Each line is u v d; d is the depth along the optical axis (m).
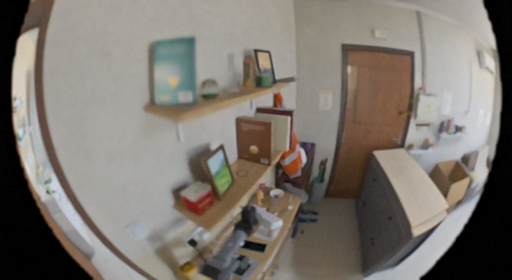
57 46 0.134
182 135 0.555
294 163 1.292
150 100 0.448
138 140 0.404
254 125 0.841
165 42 0.409
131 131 0.383
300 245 1.225
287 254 1.116
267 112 1.054
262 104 1.184
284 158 1.306
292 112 0.983
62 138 0.160
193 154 0.623
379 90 1.562
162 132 0.492
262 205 1.032
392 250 0.411
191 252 0.520
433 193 0.500
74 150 0.193
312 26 1.812
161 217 0.431
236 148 0.914
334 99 1.834
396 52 1.374
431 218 0.301
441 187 0.650
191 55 0.426
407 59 1.316
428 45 1.100
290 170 1.311
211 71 0.704
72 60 0.192
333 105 1.848
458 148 0.809
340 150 1.867
